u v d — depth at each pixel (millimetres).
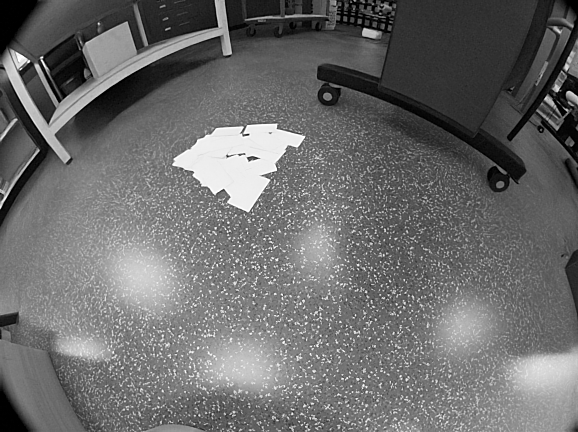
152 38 1506
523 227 376
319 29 1730
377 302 297
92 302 258
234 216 375
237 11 1916
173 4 1166
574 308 211
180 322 269
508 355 214
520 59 238
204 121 558
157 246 336
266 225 366
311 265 329
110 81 515
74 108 419
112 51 587
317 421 201
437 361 238
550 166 635
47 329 186
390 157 475
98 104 924
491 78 216
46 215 366
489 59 191
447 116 347
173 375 221
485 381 199
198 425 181
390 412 202
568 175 662
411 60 302
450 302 290
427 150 505
